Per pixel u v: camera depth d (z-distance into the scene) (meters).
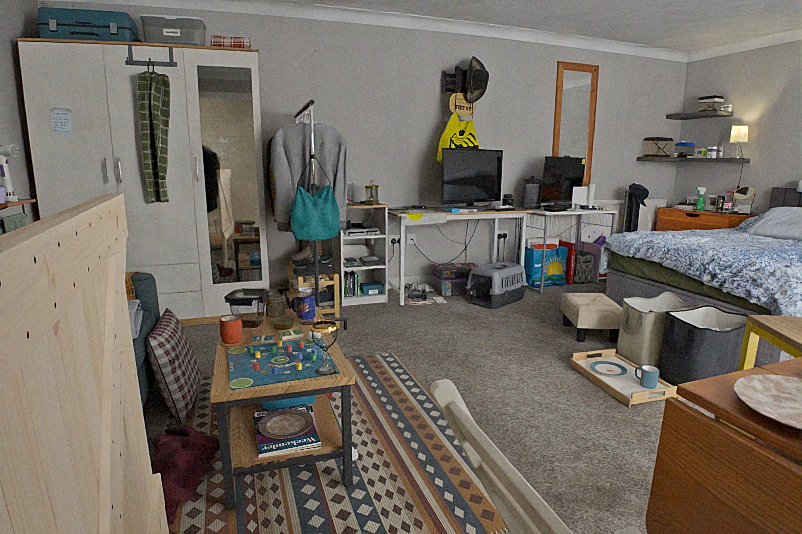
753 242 3.089
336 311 3.183
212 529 1.403
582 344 2.932
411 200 4.145
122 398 0.789
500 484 0.677
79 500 0.527
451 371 2.546
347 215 3.988
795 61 3.809
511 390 2.330
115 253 0.868
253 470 1.489
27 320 0.383
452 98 3.844
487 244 4.486
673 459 0.792
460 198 3.864
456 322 3.340
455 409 0.669
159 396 2.231
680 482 0.779
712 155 4.437
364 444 1.864
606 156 4.724
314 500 1.542
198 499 1.532
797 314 2.183
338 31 3.652
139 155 2.879
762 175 4.169
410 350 2.832
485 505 1.523
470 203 3.978
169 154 2.933
